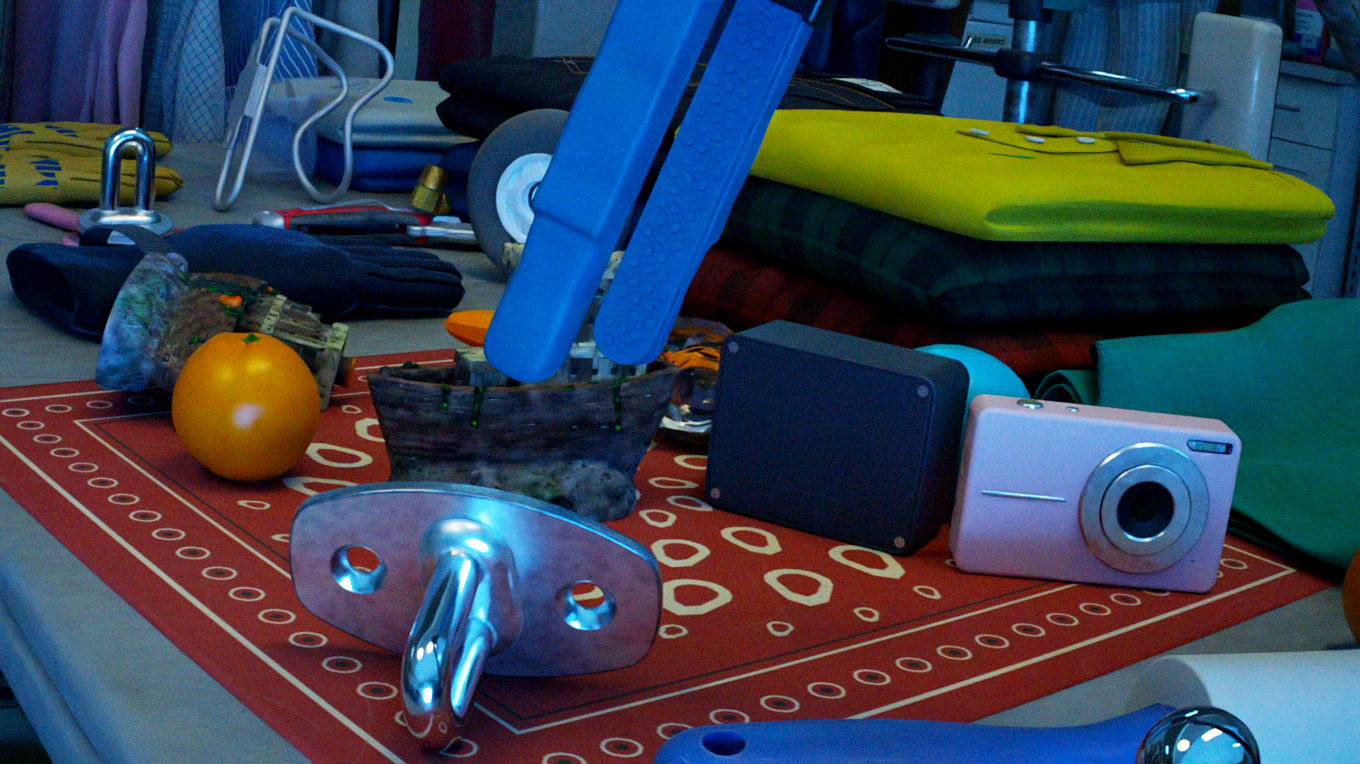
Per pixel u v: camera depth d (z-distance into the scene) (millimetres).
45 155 1161
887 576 572
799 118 912
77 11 1666
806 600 543
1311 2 4750
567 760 418
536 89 1084
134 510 553
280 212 1030
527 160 958
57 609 468
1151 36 1650
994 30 4247
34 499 551
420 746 416
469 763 410
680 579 550
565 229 383
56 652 452
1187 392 718
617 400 590
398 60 3416
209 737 406
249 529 550
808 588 553
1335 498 664
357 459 635
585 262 384
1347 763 366
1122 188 800
